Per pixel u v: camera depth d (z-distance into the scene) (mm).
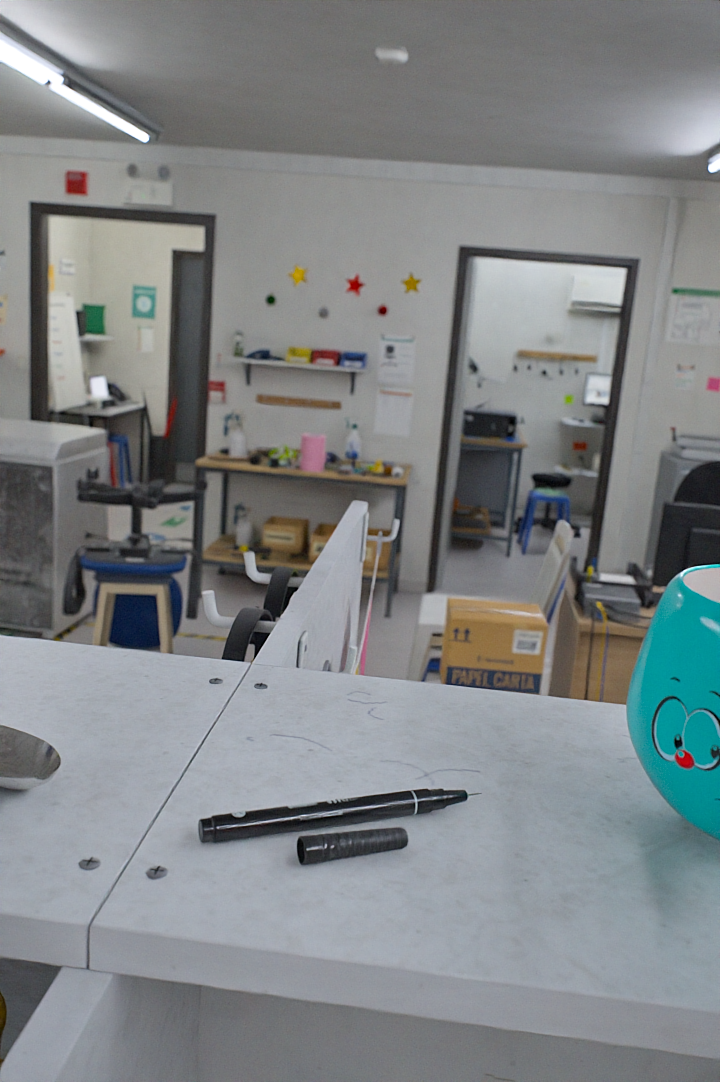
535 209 5474
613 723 532
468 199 5501
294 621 719
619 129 4176
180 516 7634
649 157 4772
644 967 329
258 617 803
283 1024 483
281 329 5775
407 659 4841
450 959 325
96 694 516
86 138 5569
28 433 4731
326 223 5613
